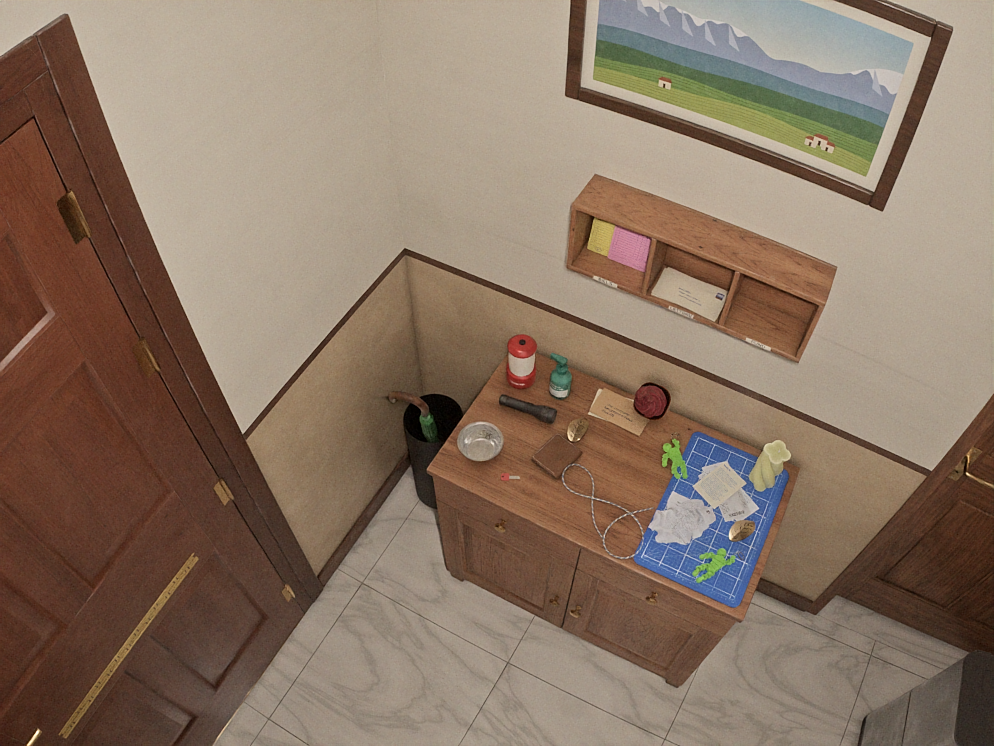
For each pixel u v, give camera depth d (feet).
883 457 6.147
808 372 5.935
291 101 5.034
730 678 8.207
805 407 6.240
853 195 4.506
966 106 3.685
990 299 4.490
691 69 4.510
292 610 8.350
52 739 5.028
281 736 7.838
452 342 8.282
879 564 7.836
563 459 6.787
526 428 7.050
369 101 5.874
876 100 3.977
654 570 6.206
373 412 8.363
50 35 3.050
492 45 5.170
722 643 8.463
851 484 6.622
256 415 6.285
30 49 2.986
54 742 5.062
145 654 5.925
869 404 5.811
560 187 5.883
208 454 5.791
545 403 7.211
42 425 4.097
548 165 5.775
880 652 8.271
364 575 9.022
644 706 8.055
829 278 4.976
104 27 3.372
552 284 6.778
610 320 6.737
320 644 8.503
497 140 5.840
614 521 6.475
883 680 8.058
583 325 6.976
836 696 7.992
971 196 4.070
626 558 6.276
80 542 4.749
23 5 2.876
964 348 4.895
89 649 5.178
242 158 4.848
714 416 6.959
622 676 8.272
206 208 4.741
